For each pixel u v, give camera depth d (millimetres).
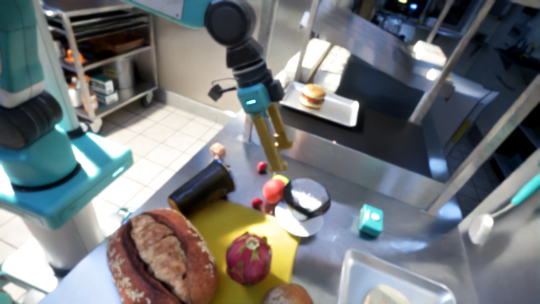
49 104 615
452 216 780
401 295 534
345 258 571
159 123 2301
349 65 1698
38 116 591
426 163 971
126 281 410
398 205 770
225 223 607
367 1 2341
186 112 2507
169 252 436
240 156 799
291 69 1315
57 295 438
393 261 619
